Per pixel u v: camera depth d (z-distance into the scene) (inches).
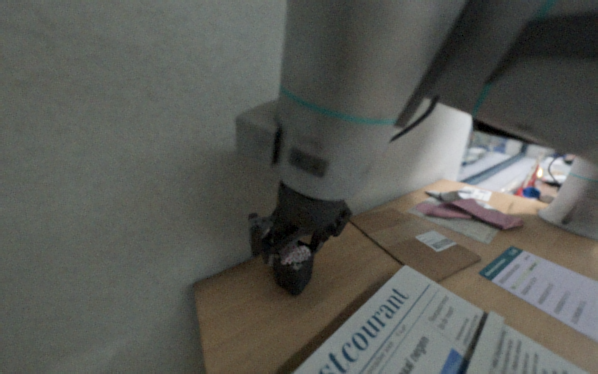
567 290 11.64
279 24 11.11
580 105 3.84
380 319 8.91
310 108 4.63
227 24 9.74
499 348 7.82
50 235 8.29
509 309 10.57
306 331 9.55
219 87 10.30
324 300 11.10
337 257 14.33
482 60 4.65
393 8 3.24
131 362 11.64
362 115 4.45
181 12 8.68
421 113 22.17
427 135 24.35
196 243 11.87
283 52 4.87
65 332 9.48
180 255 11.53
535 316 10.21
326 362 7.40
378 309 9.36
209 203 11.65
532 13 3.91
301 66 4.32
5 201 7.38
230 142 11.37
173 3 8.46
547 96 4.12
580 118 3.94
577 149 4.41
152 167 9.63
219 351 8.77
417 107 5.18
